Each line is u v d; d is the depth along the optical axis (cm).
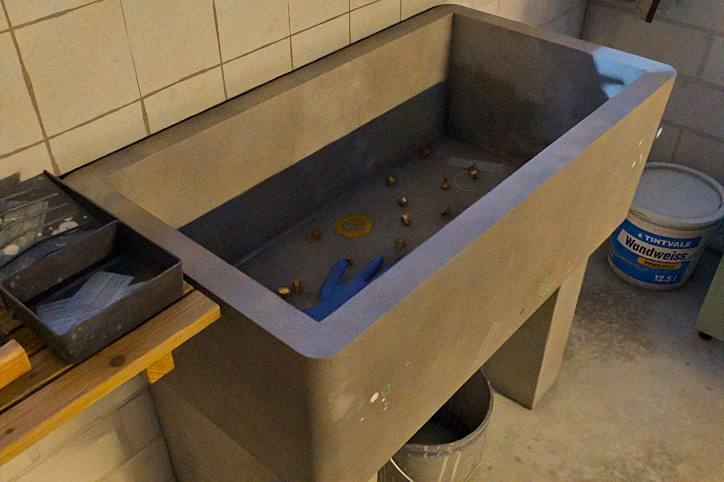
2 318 76.0
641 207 189.9
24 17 84.9
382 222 134.3
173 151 104.8
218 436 116.5
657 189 198.5
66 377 69.6
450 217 135.6
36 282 76.2
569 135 106.4
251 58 115.3
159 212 107.3
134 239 80.9
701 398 173.2
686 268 198.7
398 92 142.2
